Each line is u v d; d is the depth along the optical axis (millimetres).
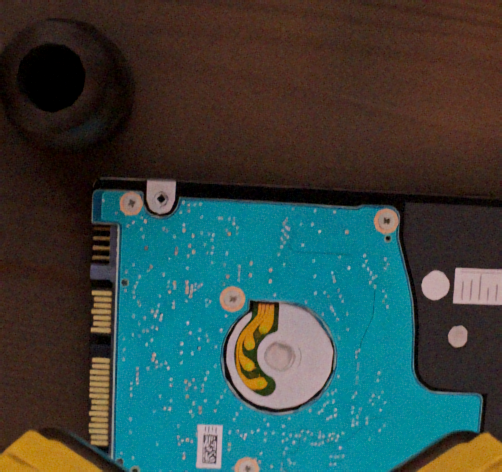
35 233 178
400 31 179
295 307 176
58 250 178
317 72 179
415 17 179
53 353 180
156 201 172
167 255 173
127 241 172
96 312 175
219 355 175
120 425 175
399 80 180
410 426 179
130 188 173
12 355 180
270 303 176
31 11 174
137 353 174
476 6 180
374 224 175
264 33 178
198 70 177
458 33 180
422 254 176
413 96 180
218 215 173
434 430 179
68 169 177
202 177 179
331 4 178
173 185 172
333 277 175
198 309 174
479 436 116
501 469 106
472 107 181
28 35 146
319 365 177
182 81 177
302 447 178
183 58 177
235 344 176
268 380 177
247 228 174
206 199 173
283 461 178
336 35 178
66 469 112
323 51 179
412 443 179
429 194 180
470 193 183
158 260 173
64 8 175
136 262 173
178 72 177
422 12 179
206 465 177
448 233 176
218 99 178
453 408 179
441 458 118
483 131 182
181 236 173
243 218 173
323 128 180
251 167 180
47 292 179
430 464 118
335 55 179
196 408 176
